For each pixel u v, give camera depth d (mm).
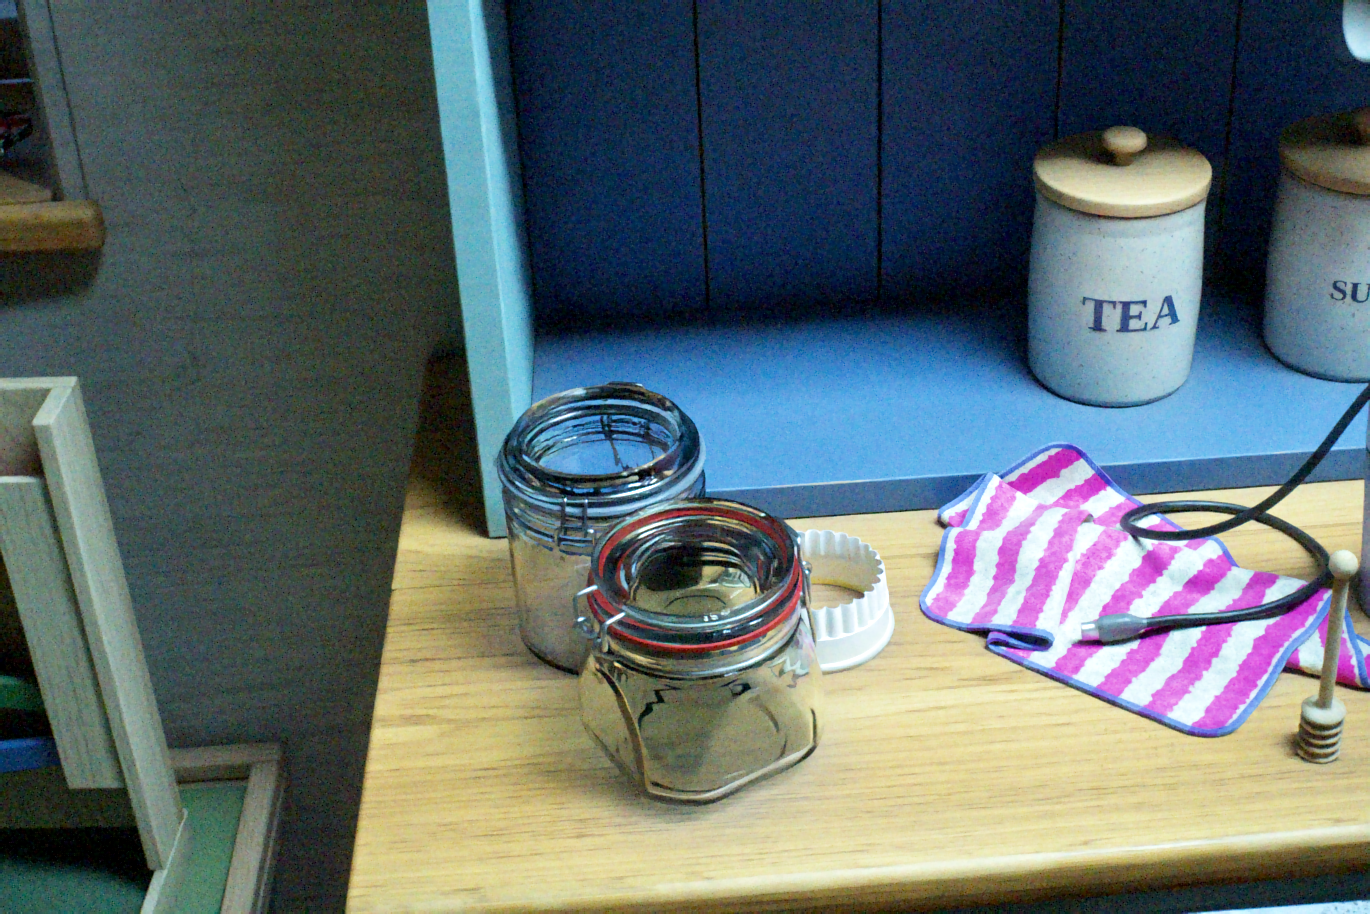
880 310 1217
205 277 1186
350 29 1118
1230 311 1210
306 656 1336
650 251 1195
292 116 1140
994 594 989
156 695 1341
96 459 1131
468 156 936
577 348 1181
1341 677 929
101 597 1132
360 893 822
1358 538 1038
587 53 1127
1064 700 927
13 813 1256
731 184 1178
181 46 1112
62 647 1142
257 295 1195
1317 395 1122
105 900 1240
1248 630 951
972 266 1222
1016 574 990
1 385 1096
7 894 1244
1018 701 927
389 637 975
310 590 1309
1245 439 1082
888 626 971
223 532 1279
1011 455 1072
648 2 1116
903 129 1171
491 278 970
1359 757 888
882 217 1199
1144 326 1083
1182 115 1184
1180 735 904
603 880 828
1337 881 888
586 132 1152
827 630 940
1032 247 1108
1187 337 1108
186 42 1112
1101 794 870
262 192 1162
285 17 1110
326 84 1133
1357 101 1191
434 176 1168
